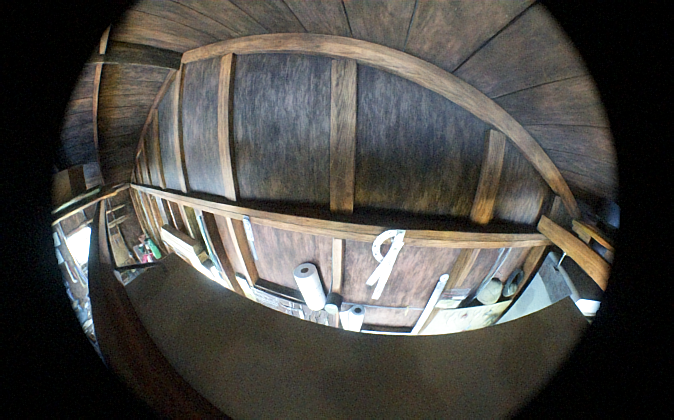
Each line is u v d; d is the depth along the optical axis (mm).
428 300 733
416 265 673
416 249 646
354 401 96
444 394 76
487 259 570
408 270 692
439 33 217
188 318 168
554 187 318
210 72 577
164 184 1015
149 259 1052
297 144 617
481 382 66
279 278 935
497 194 475
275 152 650
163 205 1029
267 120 610
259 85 561
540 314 102
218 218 902
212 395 64
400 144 529
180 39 337
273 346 171
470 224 521
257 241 862
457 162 492
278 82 543
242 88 580
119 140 675
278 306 921
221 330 173
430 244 531
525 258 496
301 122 583
